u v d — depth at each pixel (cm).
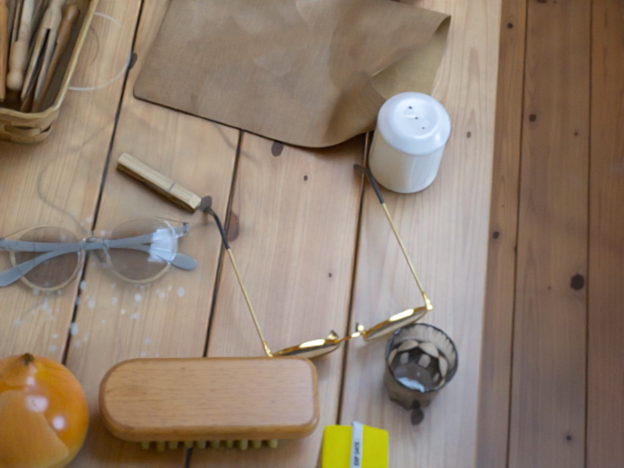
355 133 106.5
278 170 108.3
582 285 181.3
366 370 99.9
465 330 101.5
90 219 106.1
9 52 112.3
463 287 103.2
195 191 107.3
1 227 105.7
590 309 179.5
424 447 96.9
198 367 94.9
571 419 171.9
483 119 110.8
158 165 108.5
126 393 93.9
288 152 109.2
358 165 107.2
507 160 190.9
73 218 106.1
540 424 171.6
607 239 184.7
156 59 113.1
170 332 101.3
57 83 112.0
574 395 173.5
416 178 105.2
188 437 93.4
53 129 110.2
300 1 116.0
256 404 93.6
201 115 110.6
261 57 112.7
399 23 112.2
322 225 105.9
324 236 105.4
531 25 202.6
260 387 94.2
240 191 107.4
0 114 101.5
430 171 105.1
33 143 109.1
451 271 103.9
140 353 100.5
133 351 100.6
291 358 95.3
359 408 98.4
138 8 116.4
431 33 110.1
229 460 96.4
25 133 105.9
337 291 103.0
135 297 102.7
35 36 112.5
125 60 113.6
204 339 101.1
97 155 109.0
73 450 91.7
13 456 89.6
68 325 101.6
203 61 112.7
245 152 109.1
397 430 97.6
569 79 197.8
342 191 107.4
